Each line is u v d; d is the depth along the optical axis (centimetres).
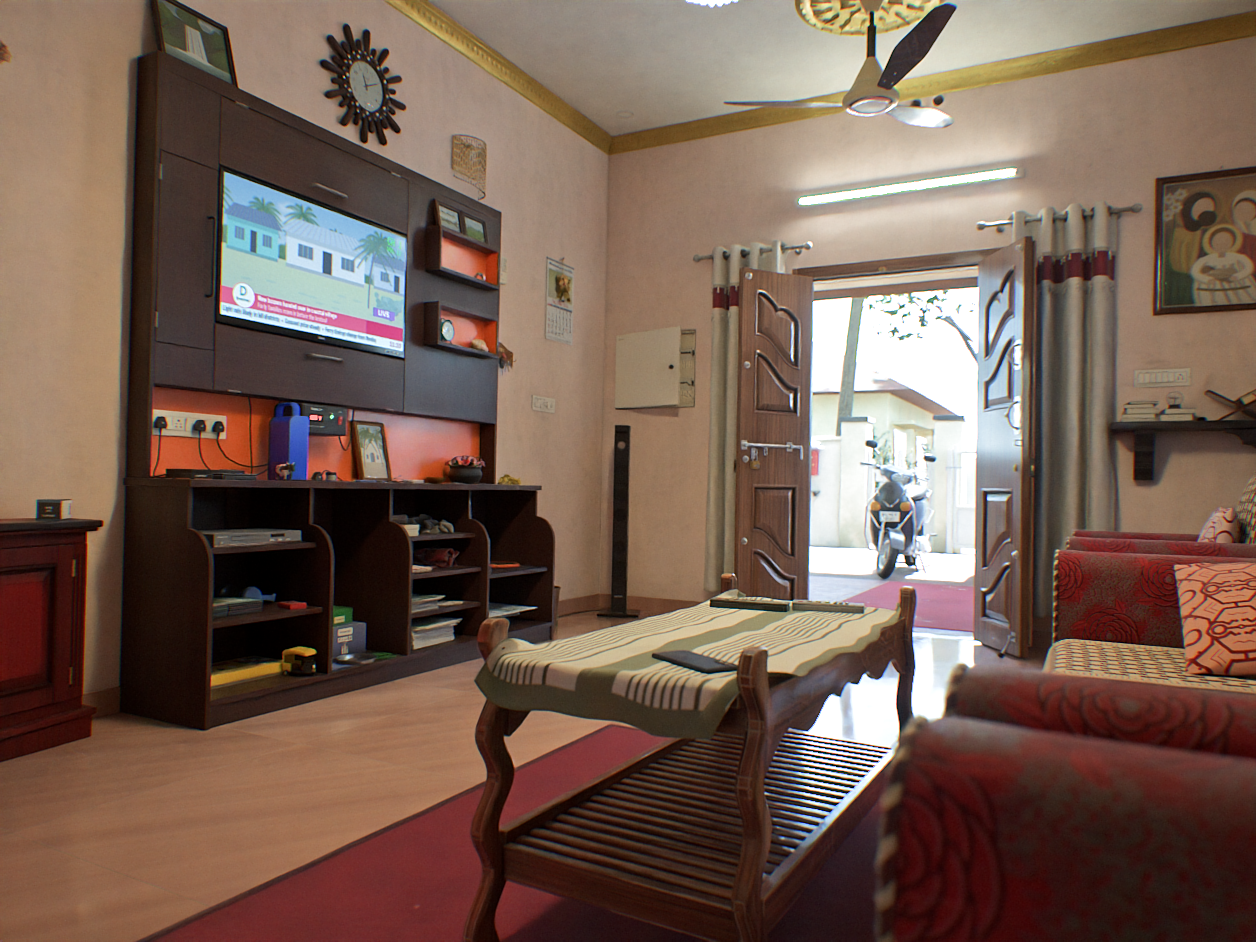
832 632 182.5
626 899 138.3
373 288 386.4
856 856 191.3
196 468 323.2
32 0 273.8
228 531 306.9
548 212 528.4
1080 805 48.4
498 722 149.2
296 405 339.4
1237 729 63.1
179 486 286.4
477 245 439.0
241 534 299.3
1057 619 234.8
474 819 147.7
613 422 584.6
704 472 552.8
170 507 289.3
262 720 291.9
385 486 353.2
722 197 551.4
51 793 221.2
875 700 336.4
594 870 141.5
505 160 490.1
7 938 151.7
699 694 129.6
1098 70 453.9
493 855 148.3
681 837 155.7
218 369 319.5
